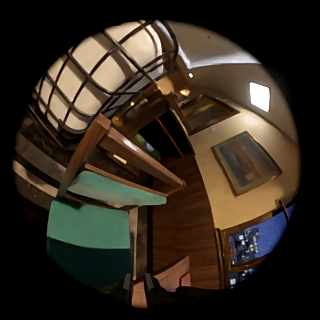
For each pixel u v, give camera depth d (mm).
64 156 657
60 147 578
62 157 636
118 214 486
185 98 2863
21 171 278
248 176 789
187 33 1094
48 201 420
